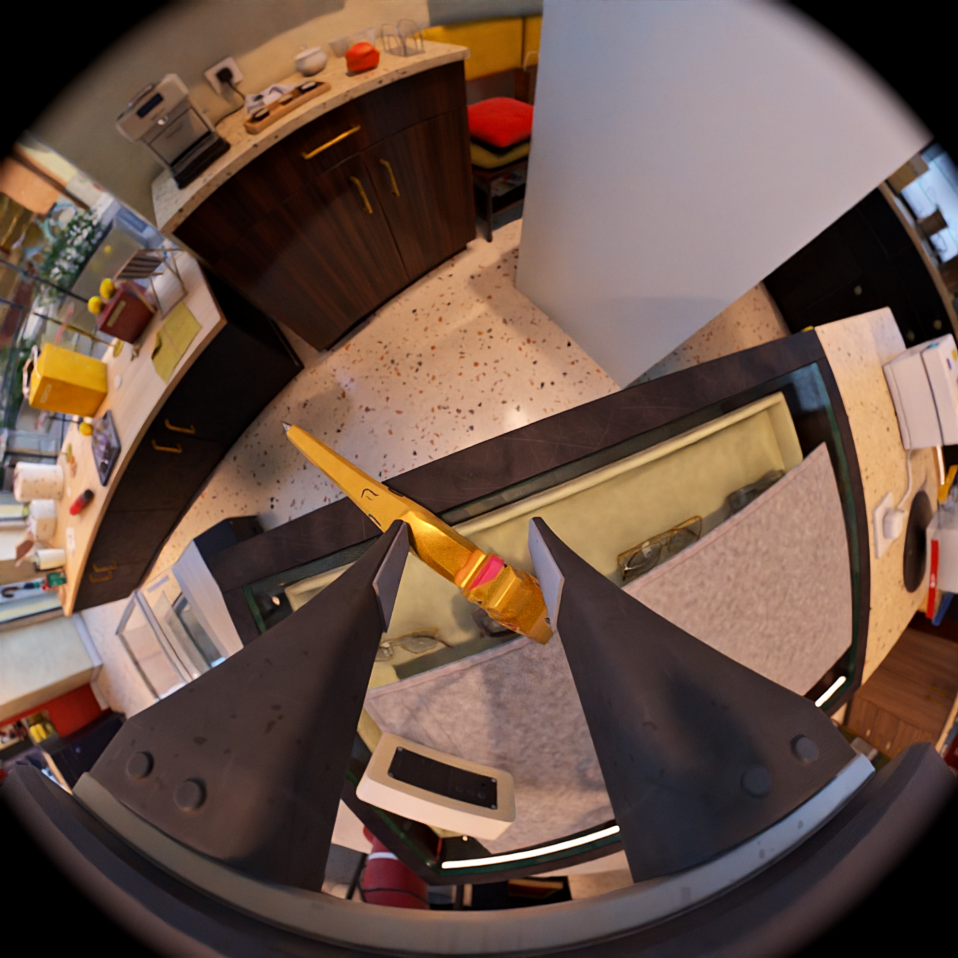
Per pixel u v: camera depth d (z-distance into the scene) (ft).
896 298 1.334
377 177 1.917
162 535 3.632
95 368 1.997
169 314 2.148
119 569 3.057
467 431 3.786
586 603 0.199
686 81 0.537
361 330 3.888
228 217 1.373
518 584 0.293
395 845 0.841
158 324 2.155
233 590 0.900
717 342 3.675
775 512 0.815
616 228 1.842
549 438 0.869
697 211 1.216
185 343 2.110
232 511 3.903
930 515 0.704
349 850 3.649
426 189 2.350
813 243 2.195
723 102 0.518
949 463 1.230
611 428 0.862
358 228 2.335
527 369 3.778
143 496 2.774
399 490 0.882
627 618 0.177
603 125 1.112
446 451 3.790
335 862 3.645
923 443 0.619
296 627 0.167
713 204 1.091
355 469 0.424
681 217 1.343
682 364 3.693
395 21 0.900
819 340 0.828
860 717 2.571
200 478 3.606
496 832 0.601
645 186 1.339
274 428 3.904
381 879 0.930
